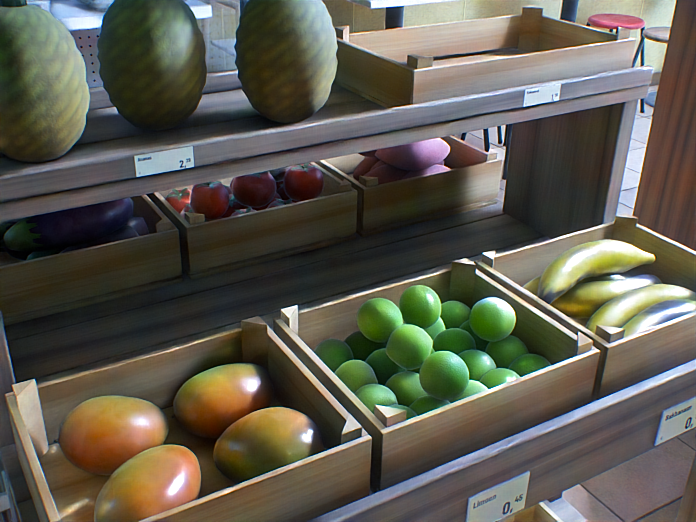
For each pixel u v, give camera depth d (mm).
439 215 1389
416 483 780
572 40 1195
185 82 882
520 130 1333
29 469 735
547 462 895
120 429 788
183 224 1160
